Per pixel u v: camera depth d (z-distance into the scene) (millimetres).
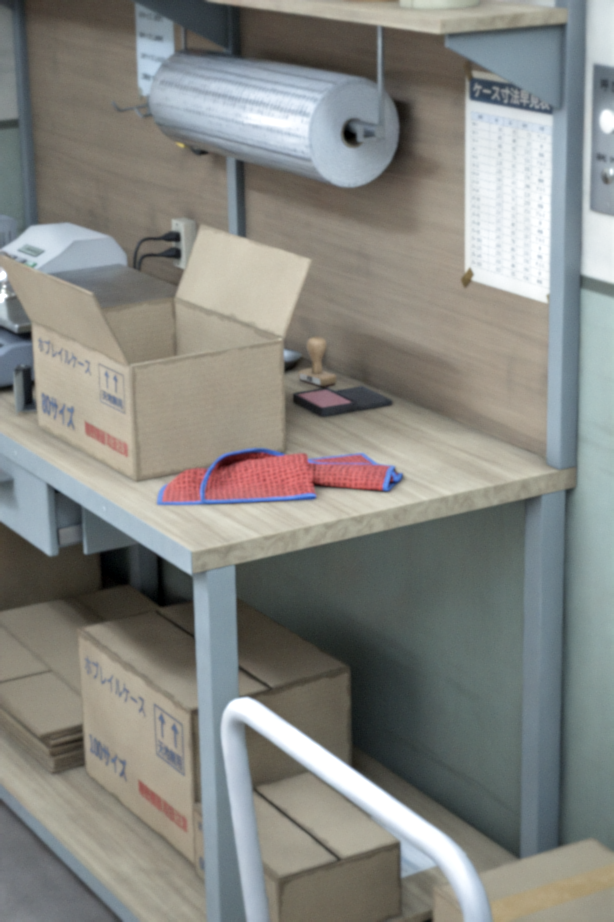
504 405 2893
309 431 2974
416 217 3005
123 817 3200
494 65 2564
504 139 2779
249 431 2842
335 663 3113
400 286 3076
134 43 3711
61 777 3337
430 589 3179
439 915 2658
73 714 3394
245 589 3738
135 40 3705
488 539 3014
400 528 3226
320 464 2759
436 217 2960
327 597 3473
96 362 2806
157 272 3794
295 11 2783
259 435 2852
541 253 2753
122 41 3752
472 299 2916
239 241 2985
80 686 3502
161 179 3712
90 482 2768
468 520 3051
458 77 2851
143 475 2768
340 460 2830
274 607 3650
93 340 2775
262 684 3044
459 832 3130
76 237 3591
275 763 3069
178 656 3151
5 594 3959
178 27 3552
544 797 2919
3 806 3588
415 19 2537
